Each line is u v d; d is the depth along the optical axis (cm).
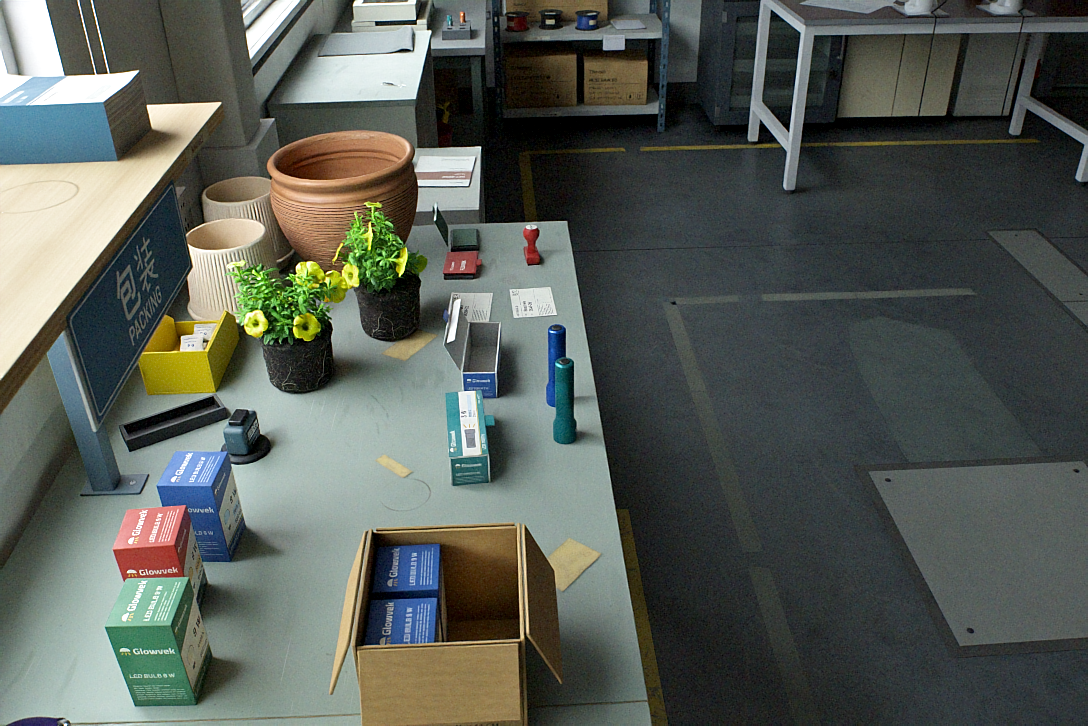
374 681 84.4
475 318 163.2
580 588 109.4
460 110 525.8
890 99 483.8
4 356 58.3
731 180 431.8
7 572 112.4
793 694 192.4
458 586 102.0
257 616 106.3
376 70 281.4
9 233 74.2
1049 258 360.3
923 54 472.3
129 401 143.2
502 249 186.6
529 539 97.1
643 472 254.3
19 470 122.2
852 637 204.8
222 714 95.1
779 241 376.0
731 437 266.9
